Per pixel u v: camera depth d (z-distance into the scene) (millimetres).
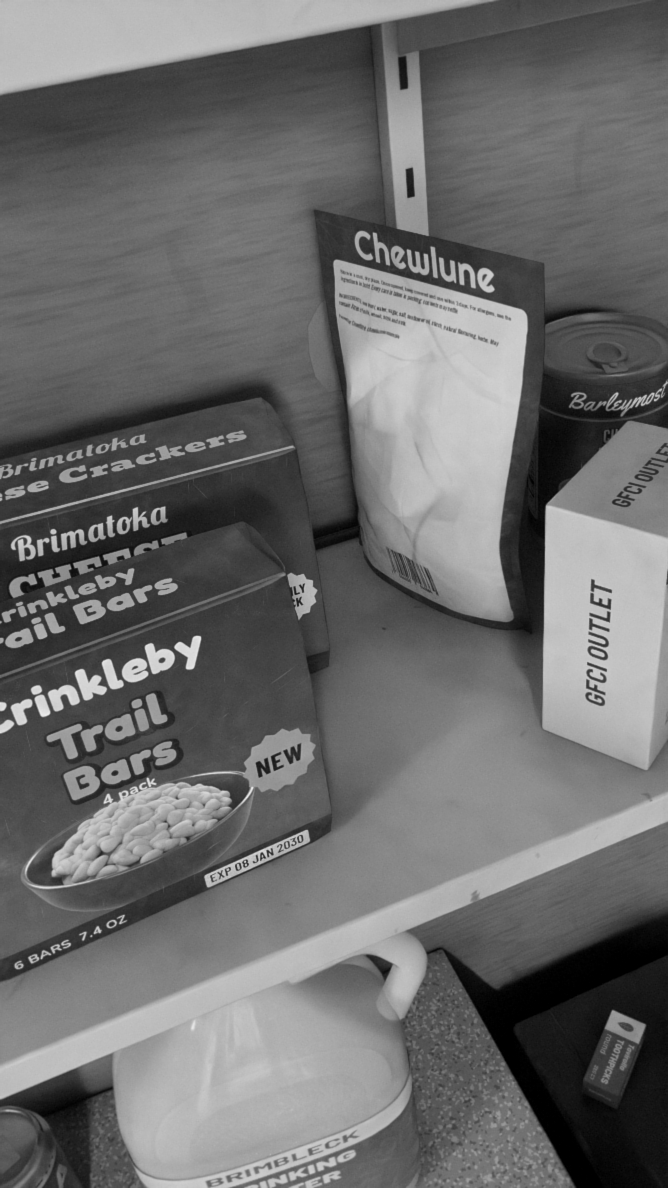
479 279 434
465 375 455
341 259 492
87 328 512
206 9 212
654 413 516
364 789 451
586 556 397
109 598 353
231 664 361
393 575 557
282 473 446
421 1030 859
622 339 534
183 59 216
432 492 489
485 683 496
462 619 535
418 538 506
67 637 338
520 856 416
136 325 520
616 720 436
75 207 480
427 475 487
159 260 507
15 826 356
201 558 367
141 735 359
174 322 526
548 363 522
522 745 462
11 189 466
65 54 207
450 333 457
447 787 447
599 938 1018
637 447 422
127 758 362
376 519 528
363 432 512
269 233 520
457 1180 763
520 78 525
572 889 952
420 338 470
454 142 531
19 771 344
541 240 580
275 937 397
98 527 430
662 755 448
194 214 501
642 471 407
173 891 408
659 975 940
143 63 214
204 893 416
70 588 361
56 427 533
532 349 431
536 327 424
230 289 528
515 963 984
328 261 500
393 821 435
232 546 371
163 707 357
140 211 491
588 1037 901
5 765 341
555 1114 872
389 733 477
